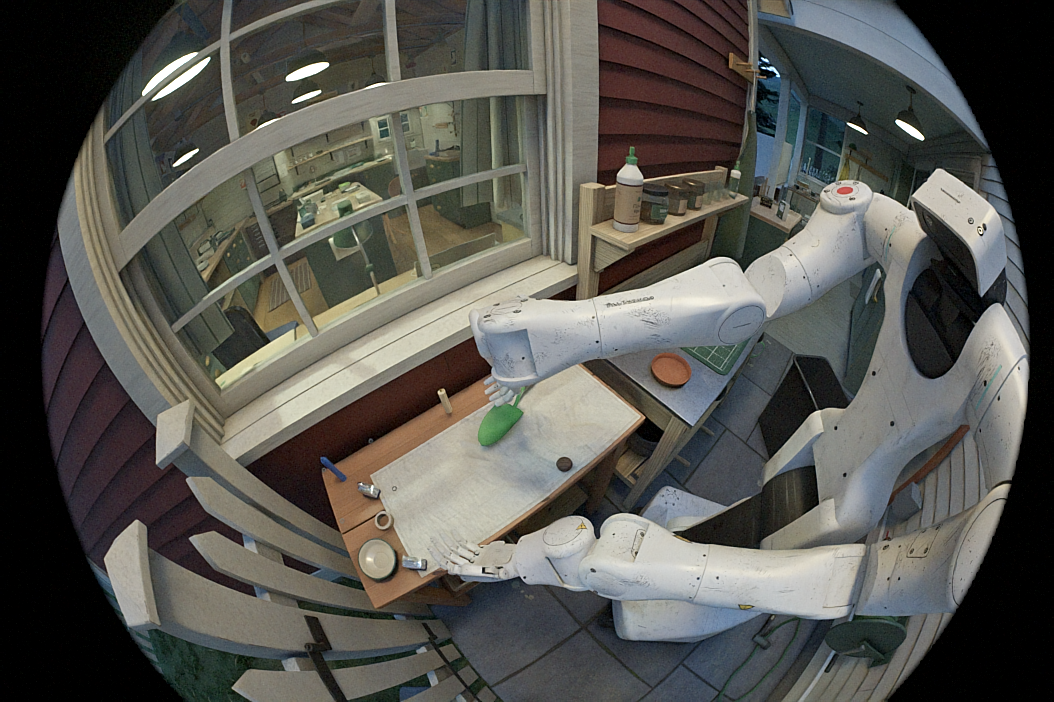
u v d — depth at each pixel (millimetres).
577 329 372
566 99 553
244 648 125
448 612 935
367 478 632
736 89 906
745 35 709
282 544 394
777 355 1865
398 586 458
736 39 703
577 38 445
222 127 1874
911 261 136
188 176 210
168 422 230
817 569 178
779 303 322
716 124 953
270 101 2209
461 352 787
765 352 1896
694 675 635
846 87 1240
